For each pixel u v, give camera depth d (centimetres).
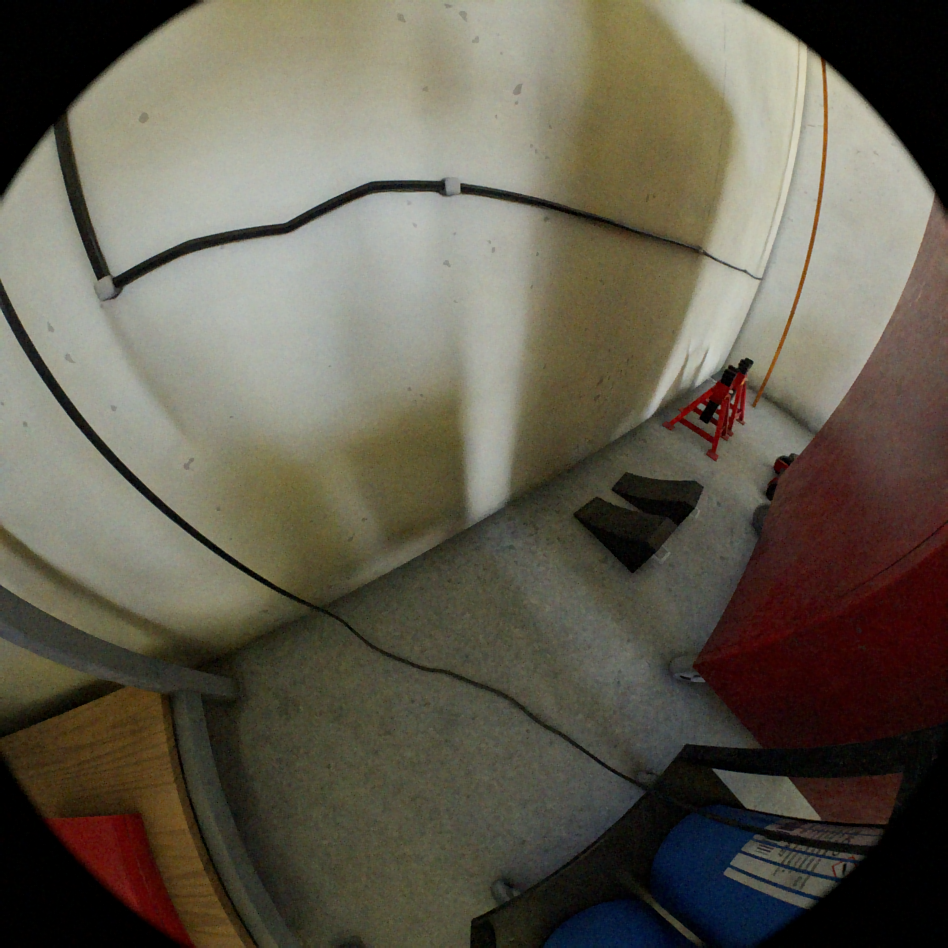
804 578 19.3
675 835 14.9
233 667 39.7
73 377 9.3
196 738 21.0
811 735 11.9
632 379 64.8
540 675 42.2
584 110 16.1
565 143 18.9
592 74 12.4
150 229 8.5
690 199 32.3
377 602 51.7
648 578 53.2
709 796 18.1
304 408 25.8
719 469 75.4
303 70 6.3
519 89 13.0
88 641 13.2
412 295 24.6
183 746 19.0
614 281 38.1
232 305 16.1
